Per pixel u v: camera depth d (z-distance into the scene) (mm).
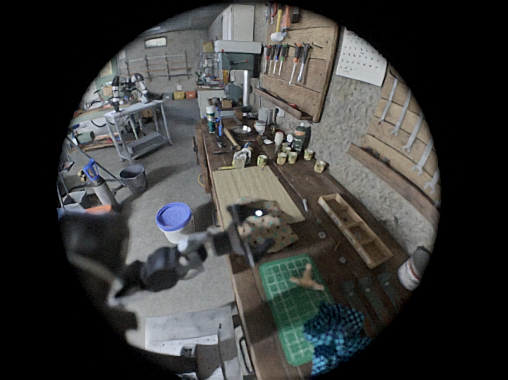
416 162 454
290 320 398
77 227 184
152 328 662
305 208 698
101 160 2590
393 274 489
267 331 381
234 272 493
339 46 684
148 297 1160
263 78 1566
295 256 536
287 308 420
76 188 2029
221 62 1431
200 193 2069
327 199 740
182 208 1543
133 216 1739
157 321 688
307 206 720
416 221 517
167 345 611
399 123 477
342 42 658
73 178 2197
